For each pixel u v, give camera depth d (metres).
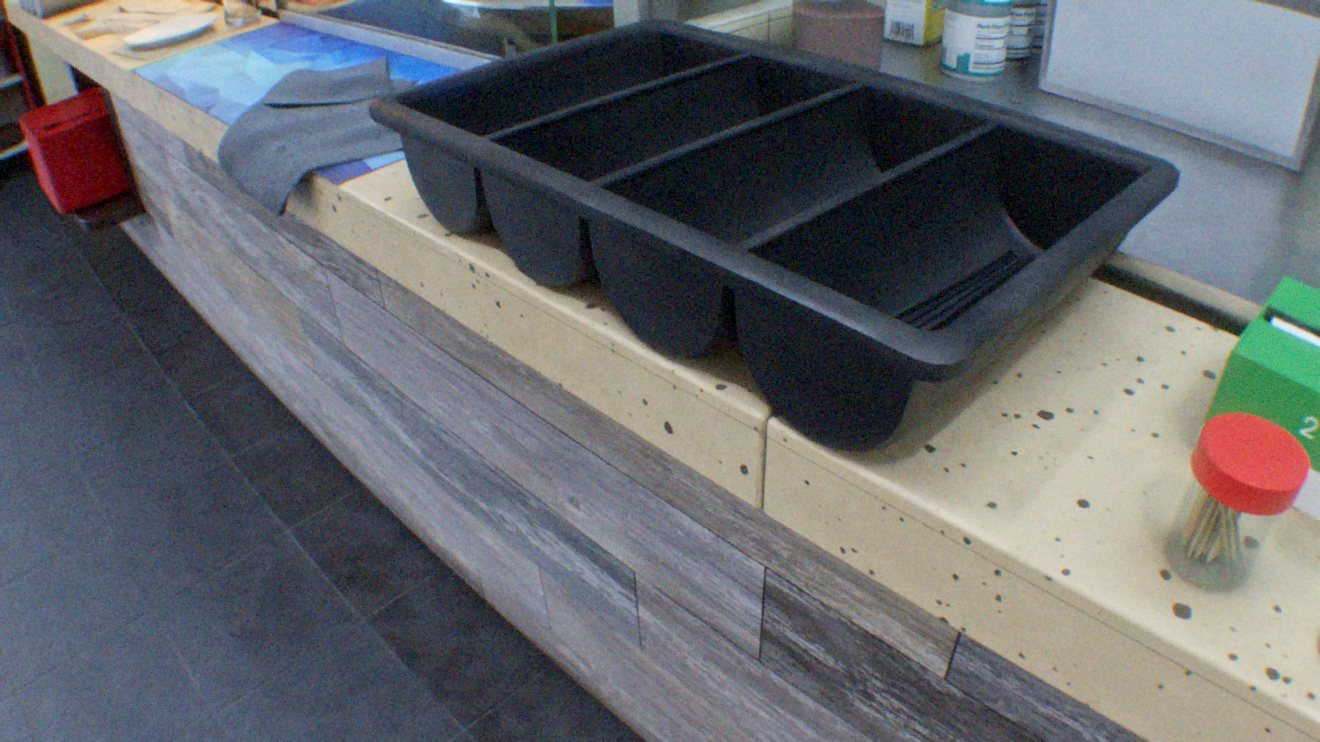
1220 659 0.347
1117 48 0.825
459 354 1.097
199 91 1.097
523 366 0.987
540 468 1.072
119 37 1.489
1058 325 0.569
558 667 1.355
